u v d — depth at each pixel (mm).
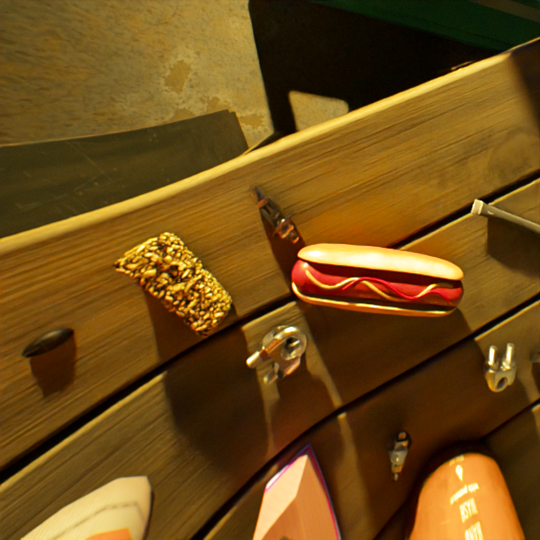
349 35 913
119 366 259
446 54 994
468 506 305
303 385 297
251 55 852
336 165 282
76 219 249
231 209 263
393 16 804
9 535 262
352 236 293
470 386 347
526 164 333
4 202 340
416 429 335
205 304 252
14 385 250
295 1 866
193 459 280
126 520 217
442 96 301
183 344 266
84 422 262
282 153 269
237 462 289
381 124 288
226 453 286
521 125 326
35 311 245
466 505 306
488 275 336
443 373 335
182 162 534
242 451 289
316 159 277
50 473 261
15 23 757
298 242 281
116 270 249
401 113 292
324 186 281
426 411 335
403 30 951
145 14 785
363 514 328
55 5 761
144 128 477
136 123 803
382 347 313
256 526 301
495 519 303
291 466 296
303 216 280
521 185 337
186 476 281
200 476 283
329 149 279
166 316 261
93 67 778
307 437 305
